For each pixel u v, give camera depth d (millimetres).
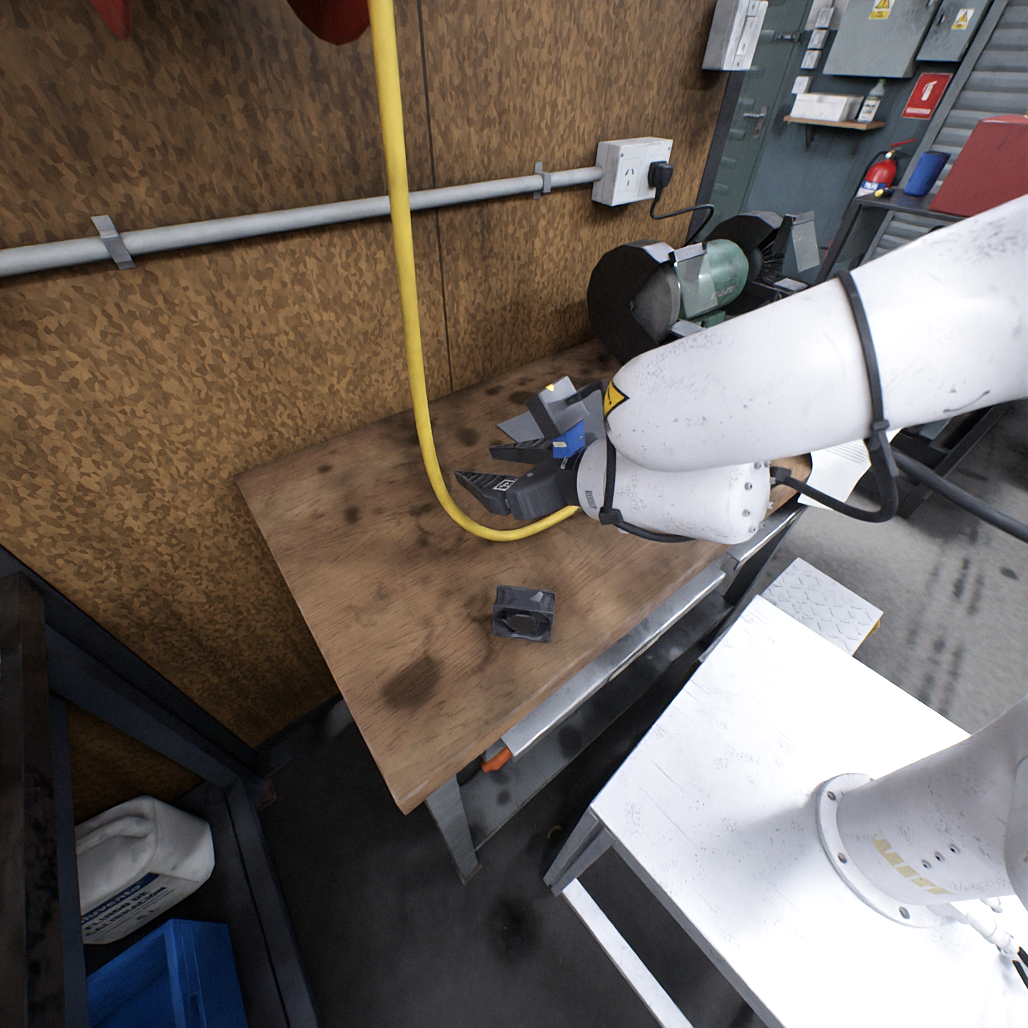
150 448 560
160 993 754
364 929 960
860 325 189
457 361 778
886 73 2514
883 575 1636
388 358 693
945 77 2449
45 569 565
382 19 243
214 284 506
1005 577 1639
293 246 532
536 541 567
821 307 198
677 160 827
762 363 209
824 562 1674
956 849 347
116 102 390
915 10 2342
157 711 757
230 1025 694
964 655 1422
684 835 469
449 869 1032
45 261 403
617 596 511
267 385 604
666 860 455
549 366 879
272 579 800
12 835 365
